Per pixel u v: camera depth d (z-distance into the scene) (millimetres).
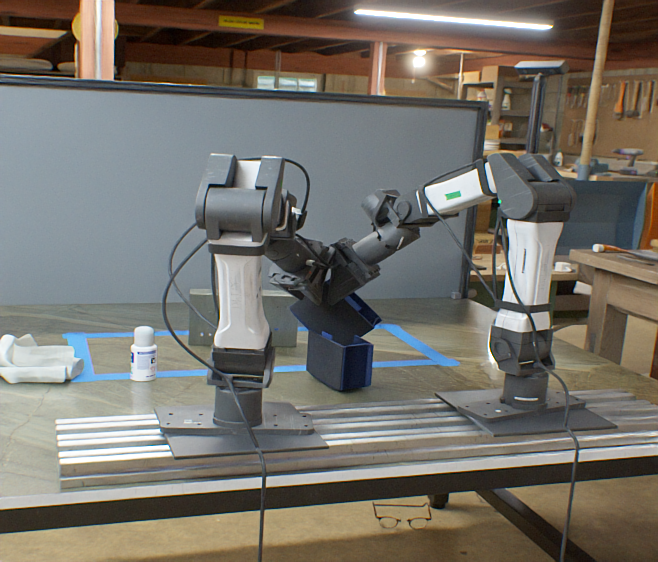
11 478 1128
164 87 2063
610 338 2845
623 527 2476
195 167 2146
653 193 3182
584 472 1338
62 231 2091
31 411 1378
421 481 1255
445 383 1629
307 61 9926
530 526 2041
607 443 1339
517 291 1332
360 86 10176
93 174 2080
